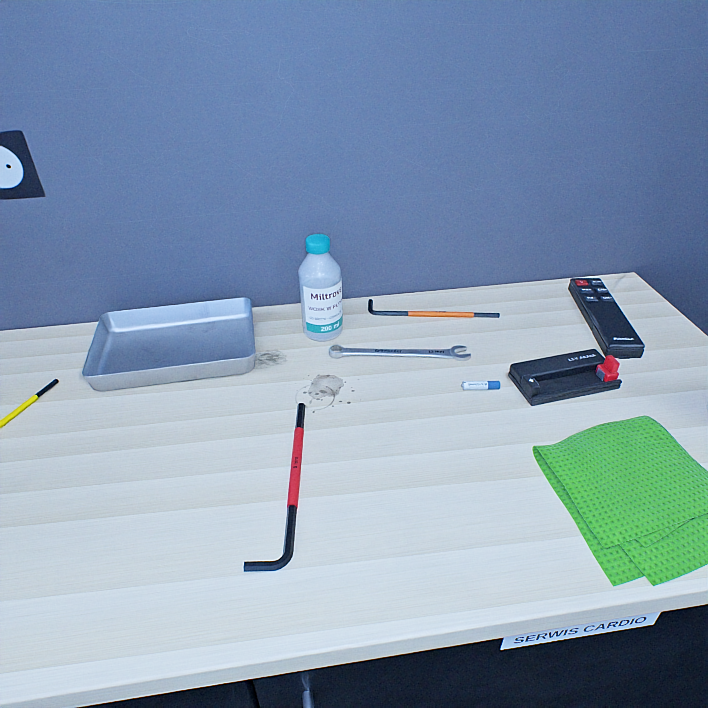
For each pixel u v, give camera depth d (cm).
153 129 64.8
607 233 82.5
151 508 52.5
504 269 83.6
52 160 65.2
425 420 61.4
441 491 53.6
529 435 59.3
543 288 83.5
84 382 67.6
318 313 70.5
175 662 41.4
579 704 62.3
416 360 70.0
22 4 56.1
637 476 53.9
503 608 44.2
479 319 77.1
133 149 65.8
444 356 69.8
